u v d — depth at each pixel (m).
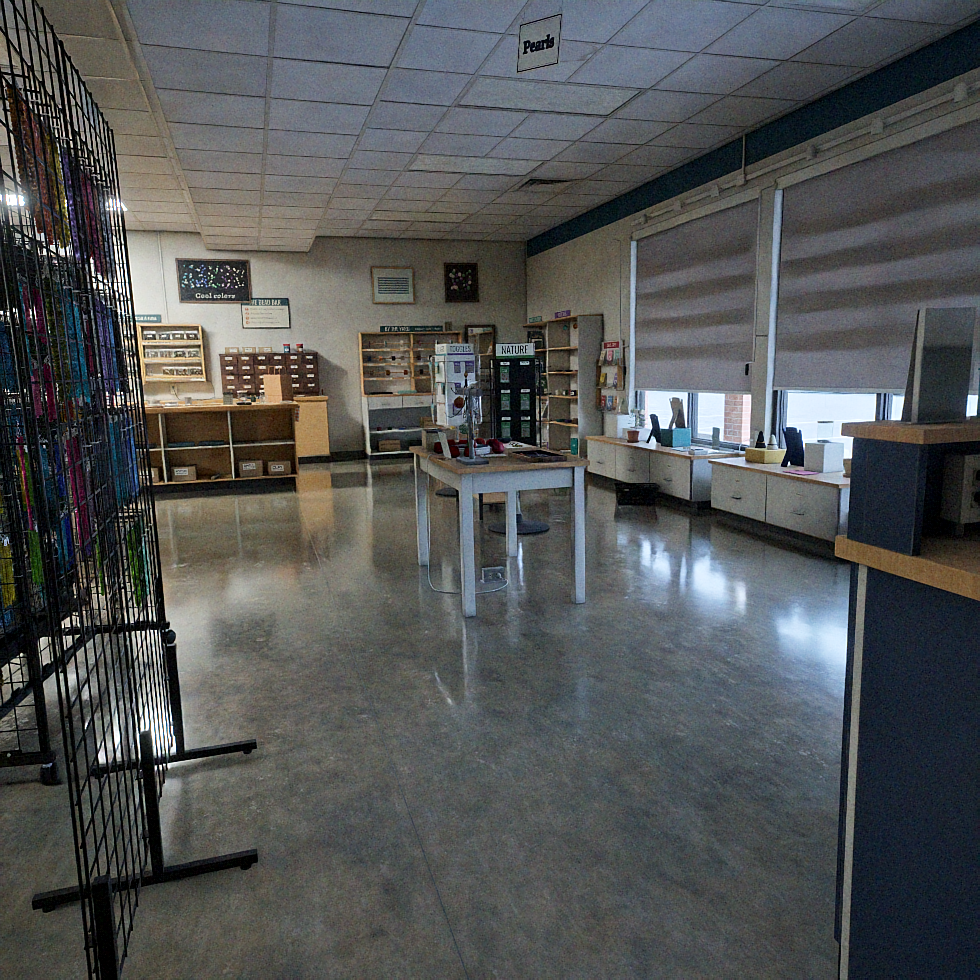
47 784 2.413
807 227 5.811
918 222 4.878
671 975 1.602
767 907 1.792
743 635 3.540
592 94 5.326
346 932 1.743
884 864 1.411
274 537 5.883
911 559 1.283
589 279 9.379
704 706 2.823
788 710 2.778
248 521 6.543
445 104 5.430
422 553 4.915
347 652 3.446
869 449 1.352
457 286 11.172
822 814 2.147
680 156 6.958
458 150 6.552
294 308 10.583
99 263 1.956
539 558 5.037
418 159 6.841
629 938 1.704
